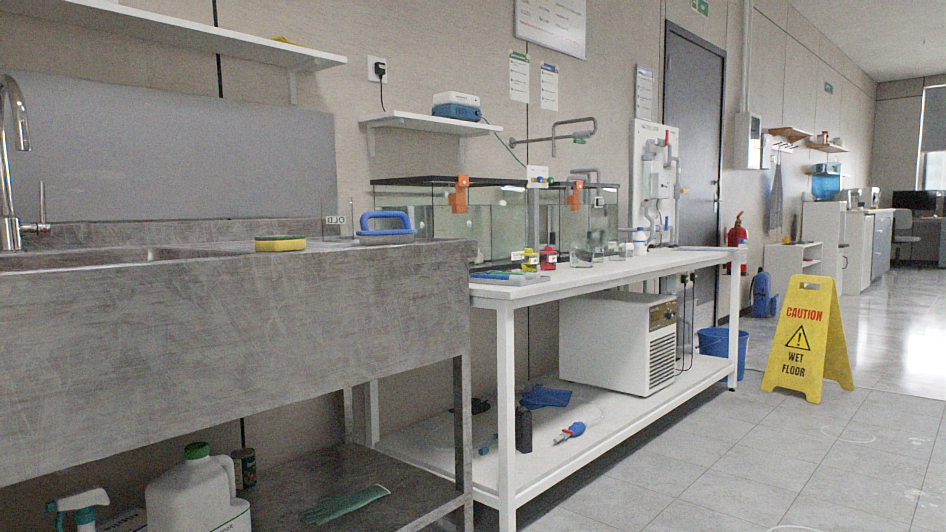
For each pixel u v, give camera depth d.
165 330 0.993
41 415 0.873
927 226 9.356
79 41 1.404
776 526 1.812
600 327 2.587
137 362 0.964
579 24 2.980
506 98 2.601
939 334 4.414
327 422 1.995
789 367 3.049
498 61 2.545
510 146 2.633
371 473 1.761
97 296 0.911
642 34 3.516
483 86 2.482
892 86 9.480
